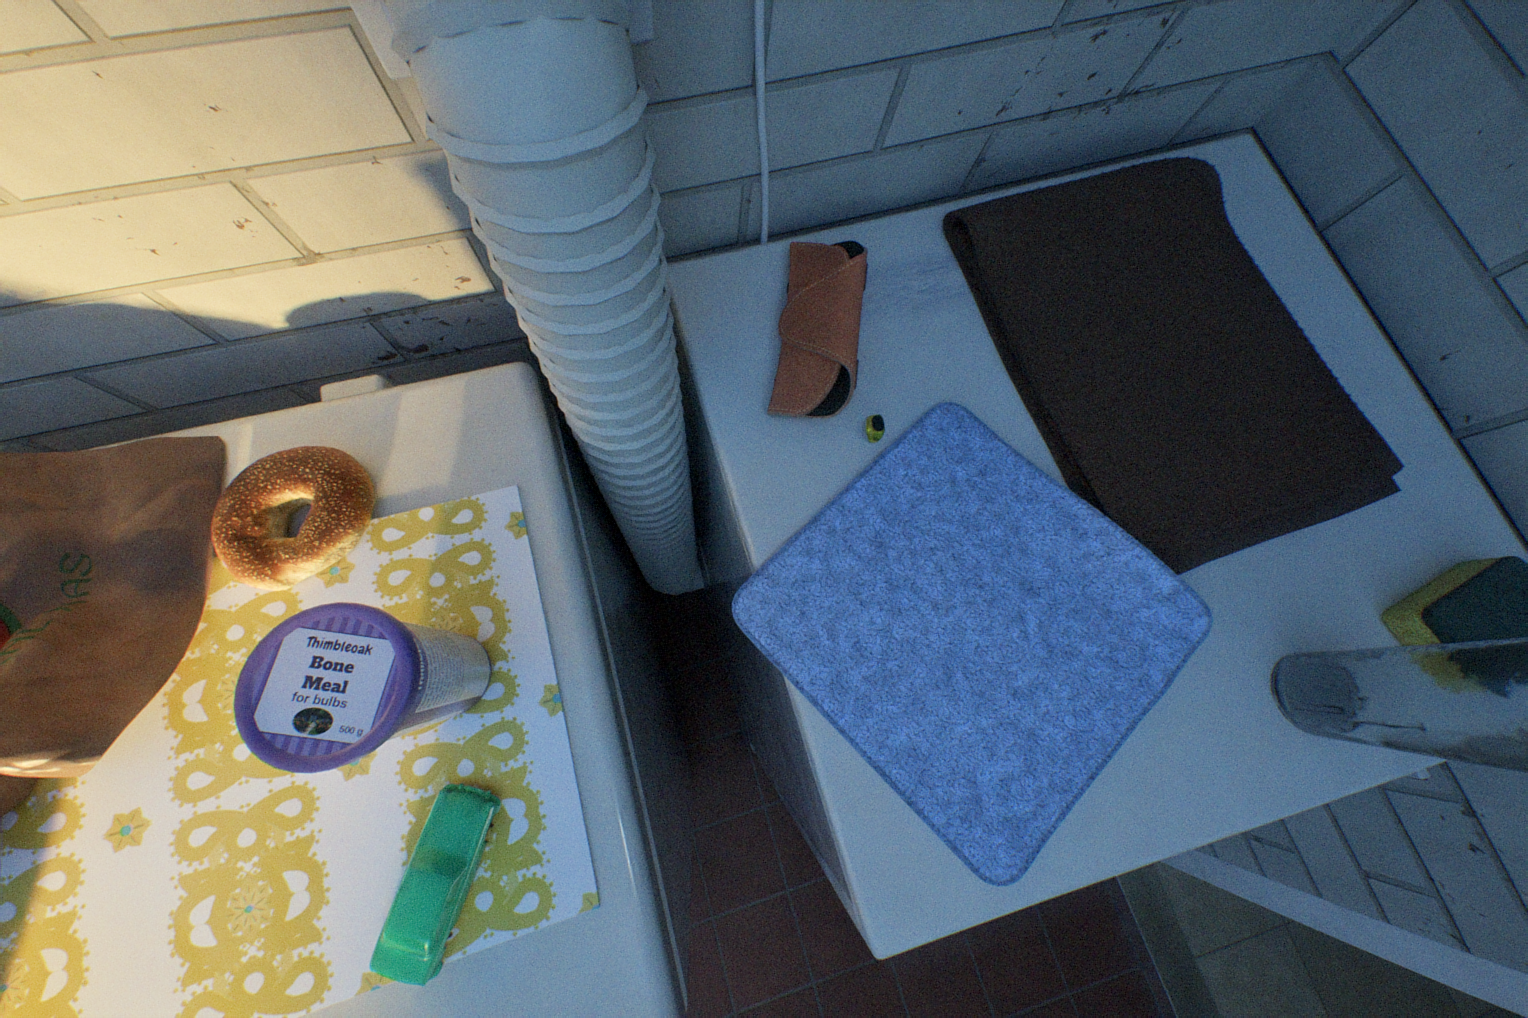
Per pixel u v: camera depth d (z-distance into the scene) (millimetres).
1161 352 483
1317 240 545
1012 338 481
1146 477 449
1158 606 433
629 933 371
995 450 469
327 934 361
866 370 489
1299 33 504
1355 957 1146
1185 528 439
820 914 1119
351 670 273
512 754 392
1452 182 483
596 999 361
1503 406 488
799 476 460
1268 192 558
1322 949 1147
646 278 334
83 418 535
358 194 396
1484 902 590
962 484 460
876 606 430
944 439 470
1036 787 401
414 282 481
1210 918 1152
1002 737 408
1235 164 566
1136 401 468
